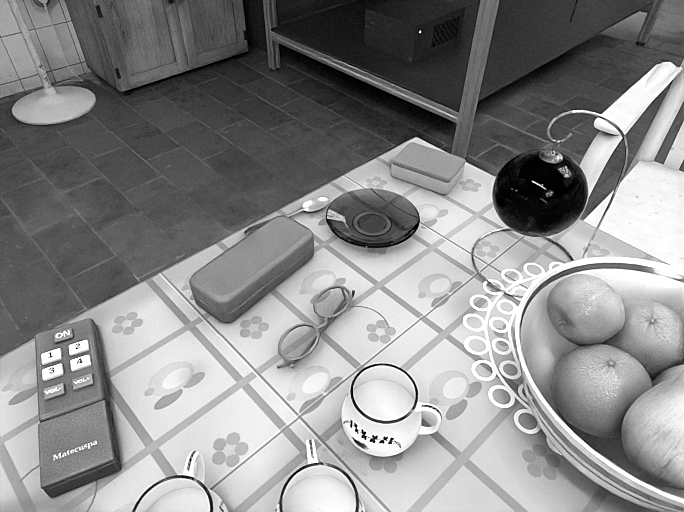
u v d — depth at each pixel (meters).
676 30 3.268
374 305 0.594
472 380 0.522
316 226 0.695
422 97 2.107
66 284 1.636
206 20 2.618
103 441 0.447
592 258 0.496
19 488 0.441
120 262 1.709
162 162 2.140
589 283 0.433
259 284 0.576
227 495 0.438
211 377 0.522
